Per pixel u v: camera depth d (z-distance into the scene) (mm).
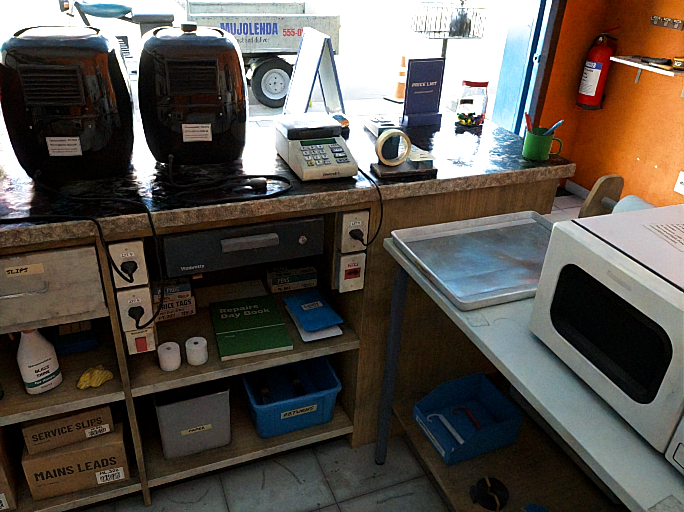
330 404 1883
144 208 1295
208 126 1449
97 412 1591
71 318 1355
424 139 1828
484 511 1487
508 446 1682
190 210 1307
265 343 1687
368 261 1611
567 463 1637
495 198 1676
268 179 1478
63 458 1581
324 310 1778
